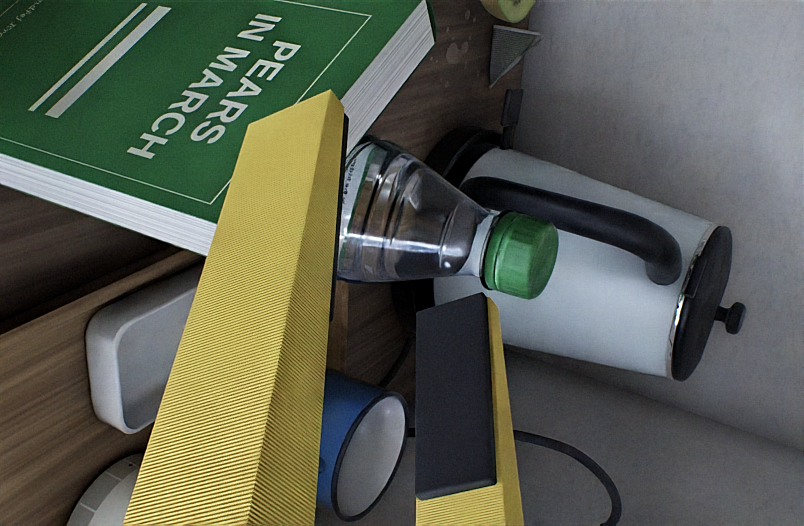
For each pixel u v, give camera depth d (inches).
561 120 33.87
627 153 32.88
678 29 30.74
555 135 34.16
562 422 33.03
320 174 4.11
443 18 26.74
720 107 30.72
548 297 26.19
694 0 30.21
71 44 13.10
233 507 2.93
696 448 32.12
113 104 11.91
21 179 12.07
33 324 15.78
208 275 3.93
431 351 5.61
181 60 12.24
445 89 27.99
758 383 32.68
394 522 27.26
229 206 4.24
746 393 33.02
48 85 12.53
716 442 32.57
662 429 33.10
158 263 18.07
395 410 23.35
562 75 33.36
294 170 4.16
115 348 17.12
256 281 3.72
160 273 18.09
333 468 20.92
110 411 17.81
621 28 31.75
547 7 32.94
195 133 11.14
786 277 31.13
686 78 31.05
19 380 16.60
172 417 3.39
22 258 16.25
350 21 11.99
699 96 30.99
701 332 25.76
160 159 10.96
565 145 34.06
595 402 34.49
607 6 31.79
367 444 24.04
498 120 31.88
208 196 10.34
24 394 16.79
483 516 4.87
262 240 3.90
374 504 23.00
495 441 5.10
